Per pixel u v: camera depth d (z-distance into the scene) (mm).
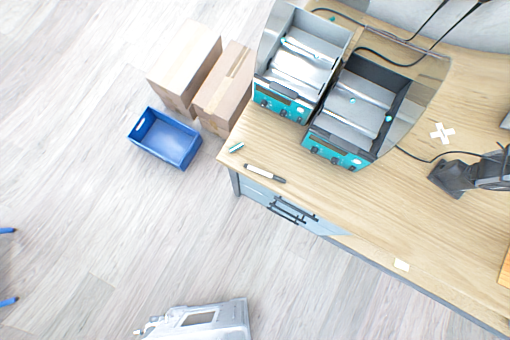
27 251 1630
